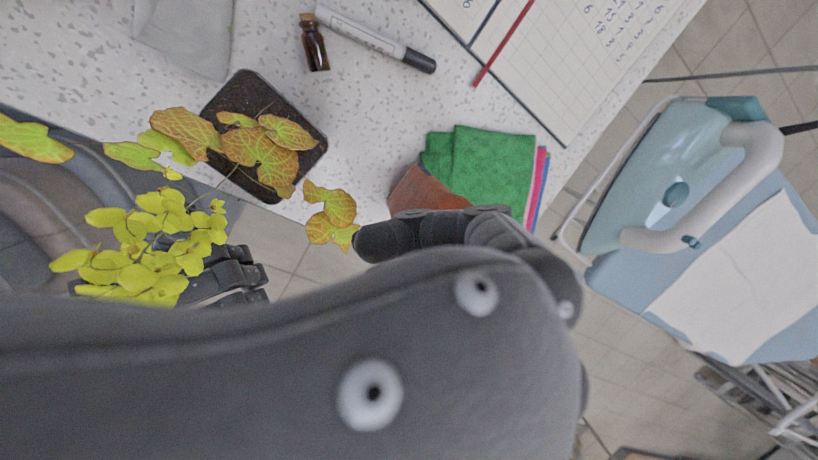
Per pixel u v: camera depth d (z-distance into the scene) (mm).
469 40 347
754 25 1453
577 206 512
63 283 625
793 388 1455
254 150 200
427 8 330
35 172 596
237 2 290
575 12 368
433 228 101
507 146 404
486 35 352
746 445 4134
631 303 641
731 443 3974
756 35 1479
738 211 599
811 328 907
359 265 1439
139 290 93
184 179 928
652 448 3435
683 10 413
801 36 1549
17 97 284
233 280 207
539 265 53
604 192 505
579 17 371
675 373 2813
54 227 586
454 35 348
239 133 200
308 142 247
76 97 292
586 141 460
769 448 4398
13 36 269
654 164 451
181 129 191
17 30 268
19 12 264
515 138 410
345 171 383
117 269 99
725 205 392
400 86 358
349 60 333
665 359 2653
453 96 379
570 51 386
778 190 601
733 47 1474
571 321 52
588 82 411
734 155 529
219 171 264
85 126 302
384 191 409
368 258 99
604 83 418
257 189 279
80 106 295
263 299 237
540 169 442
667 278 636
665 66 1420
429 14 335
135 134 313
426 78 362
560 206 1612
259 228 1239
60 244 596
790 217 644
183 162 187
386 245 99
